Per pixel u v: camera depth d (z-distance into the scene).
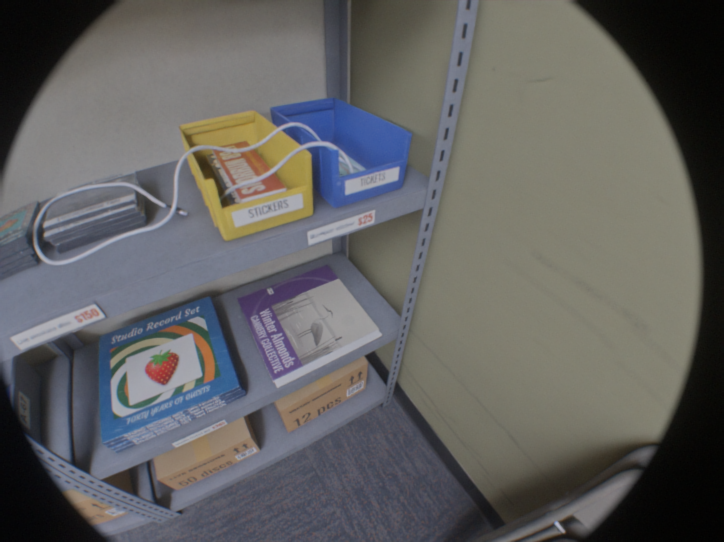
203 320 0.819
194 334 0.786
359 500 0.998
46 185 0.565
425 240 0.656
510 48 0.403
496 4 0.388
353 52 0.720
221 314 0.906
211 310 0.845
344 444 1.137
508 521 0.828
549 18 0.336
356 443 1.139
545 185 0.442
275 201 0.441
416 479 1.044
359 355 0.838
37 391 0.684
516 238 0.523
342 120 0.658
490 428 0.772
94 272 0.399
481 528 0.919
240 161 0.536
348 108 0.622
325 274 1.019
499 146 0.487
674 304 0.327
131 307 0.403
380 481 1.042
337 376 1.020
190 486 0.932
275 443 1.046
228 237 0.441
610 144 0.342
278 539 0.907
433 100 0.570
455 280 0.703
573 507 0.428
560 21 0.326
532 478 0.680
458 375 0.823
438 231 0.695
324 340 0.832
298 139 0.532
